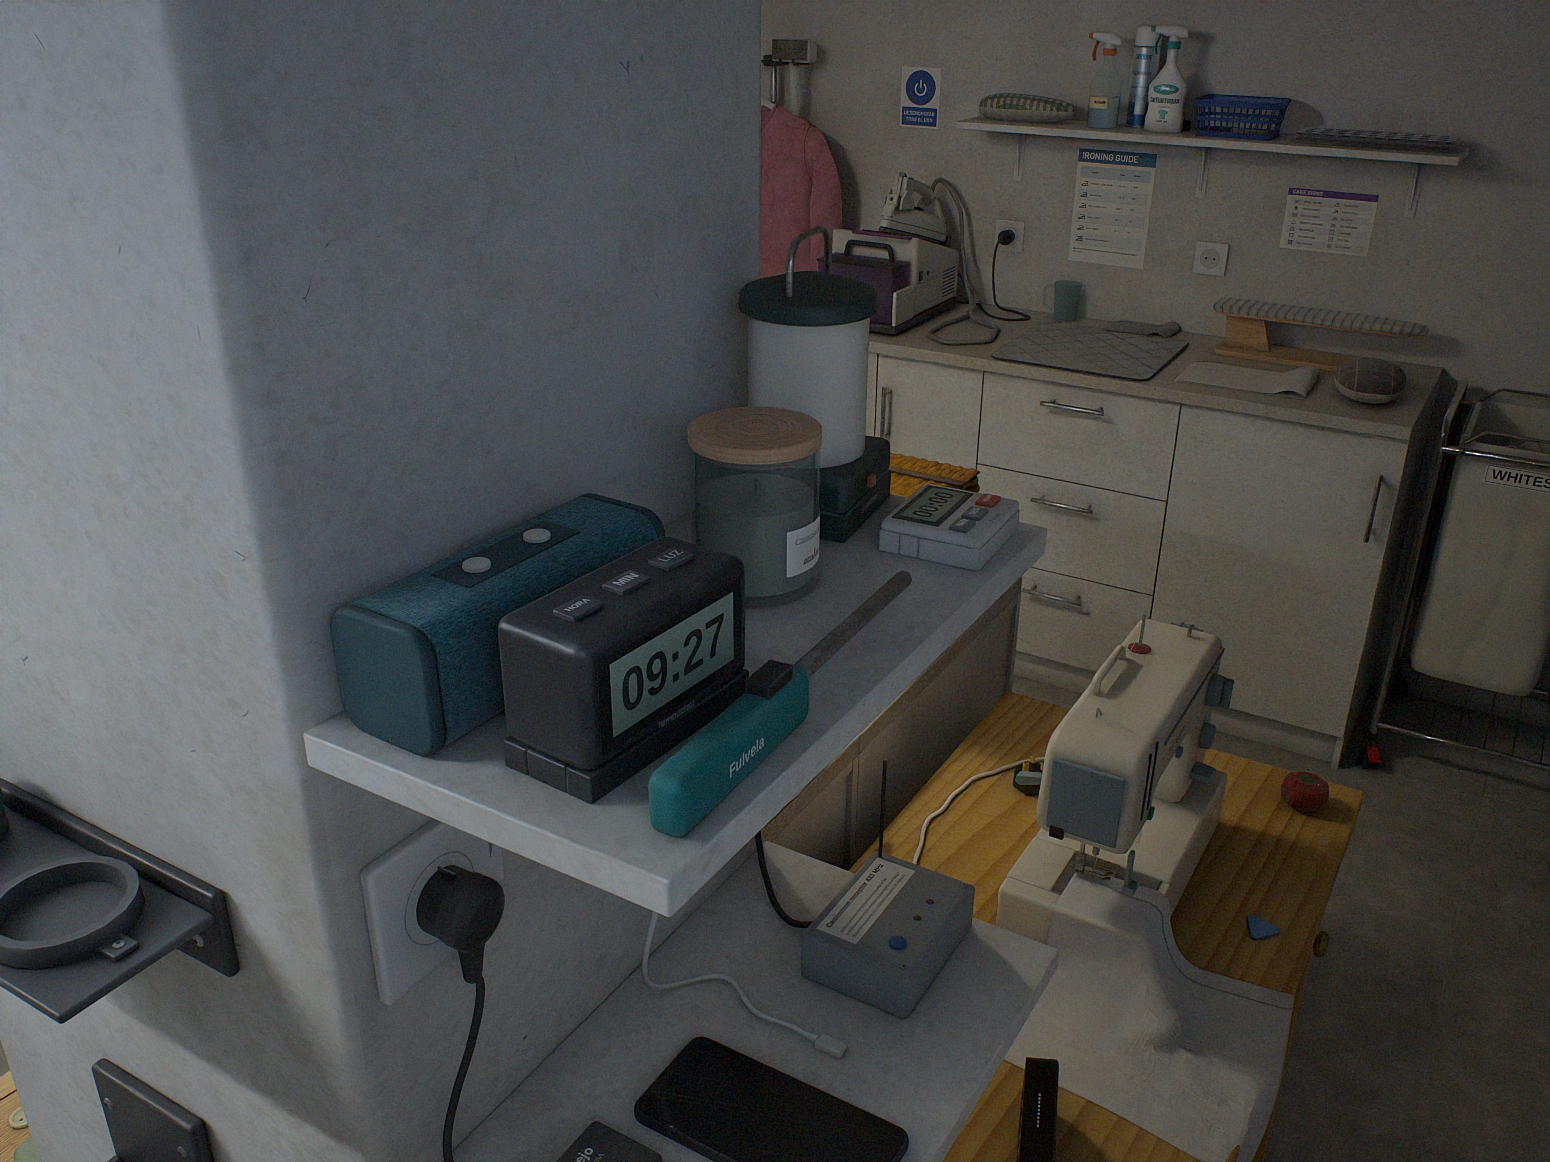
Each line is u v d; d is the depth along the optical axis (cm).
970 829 178.2
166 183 50.0
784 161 376.4
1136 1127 133.1
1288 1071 238.3
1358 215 324.3
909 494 207.4
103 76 49.6
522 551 61.6
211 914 67.6
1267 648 322.5
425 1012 71.4
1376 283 327.9
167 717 64.6
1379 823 306.7
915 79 369.8
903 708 192.4
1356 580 305.2
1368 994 256.1
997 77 357.9
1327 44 314.4
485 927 67.5
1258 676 326.3
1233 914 162.7
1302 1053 242.3
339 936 64.7
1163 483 320.8
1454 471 299.4
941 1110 79.2
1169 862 157.8
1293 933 159.6
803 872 99.6
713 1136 76.2
